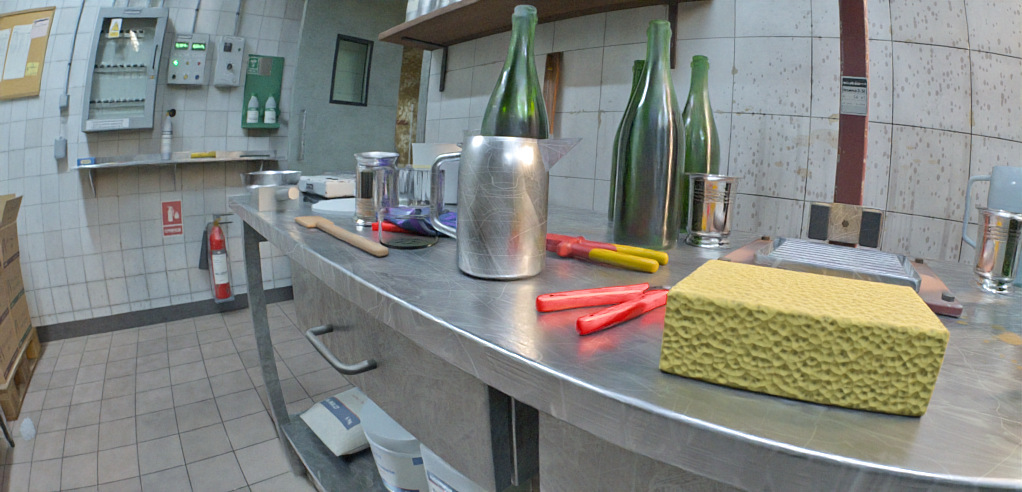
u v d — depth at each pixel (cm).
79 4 64.8
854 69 46.9
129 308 126.8
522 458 29.0
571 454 22.1
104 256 111.8
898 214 63.5
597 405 19.2
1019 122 49.0
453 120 122.5
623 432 18.6
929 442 13.3
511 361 22.1
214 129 171.4
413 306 27.5
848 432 15.1
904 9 58.2
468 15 93.5
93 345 93.6
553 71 98.3
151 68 118.0
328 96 221.7
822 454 13.9
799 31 69.6
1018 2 44.8
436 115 127.2
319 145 222.1
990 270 37.4
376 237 48.6
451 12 90.6
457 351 24.8
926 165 60.0
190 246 165.3
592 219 79.6
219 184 179.6
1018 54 47.0
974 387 17.2
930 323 15.8
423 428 31.0
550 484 23.4
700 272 24.3
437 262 39.7
